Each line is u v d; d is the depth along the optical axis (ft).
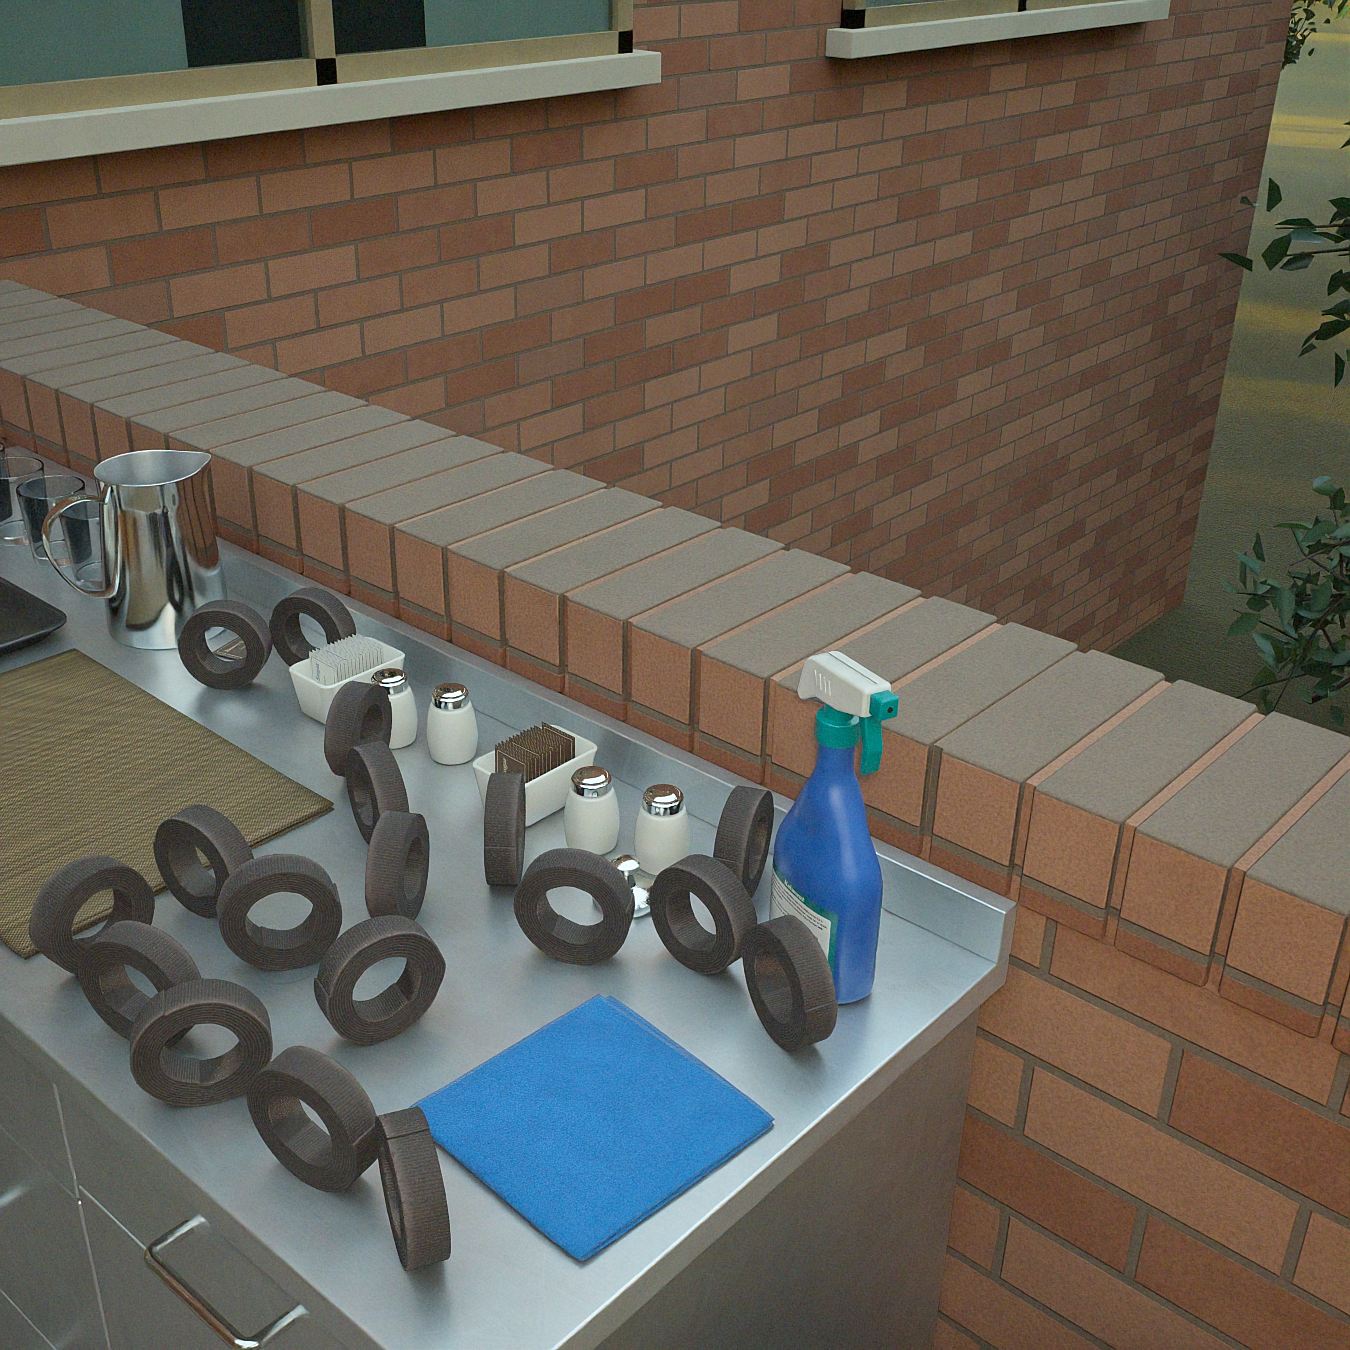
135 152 9.727
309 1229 3.287
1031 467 20.158
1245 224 22.780
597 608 4.819
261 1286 3.593
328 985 3.676
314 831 4.612
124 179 9.730
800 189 14.782
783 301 15.137
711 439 14.981
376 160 11.089
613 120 12.687
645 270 13.537
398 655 5.288
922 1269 4.607
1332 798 3.908
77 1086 3.683
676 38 12.925
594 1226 3.272
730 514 15.596
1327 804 3.882
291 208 10.693
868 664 4.511
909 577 18.695
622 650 4.806
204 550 5.603
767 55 13.832
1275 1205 3.905
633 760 4.818
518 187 12.157
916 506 18.285
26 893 4.276
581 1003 3.946
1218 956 3.772
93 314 7.693
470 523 5.399
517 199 12.189
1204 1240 4.092
